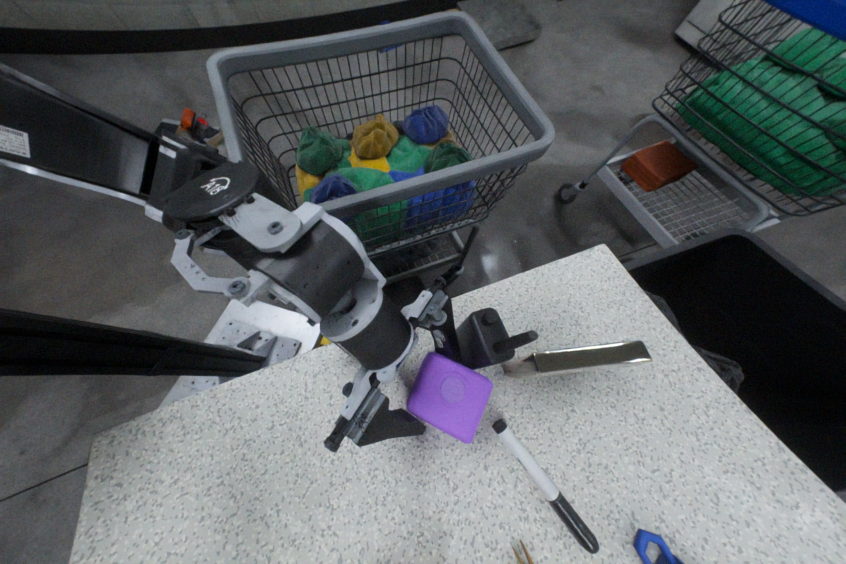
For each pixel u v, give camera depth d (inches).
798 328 23.51
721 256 25.60
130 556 11.16
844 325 21.90
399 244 32.35
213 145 65.14
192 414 12.85
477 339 10.10
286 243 5.23
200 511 11.57
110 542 11.31
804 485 12.70
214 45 79.29
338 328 7.01
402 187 20.48
